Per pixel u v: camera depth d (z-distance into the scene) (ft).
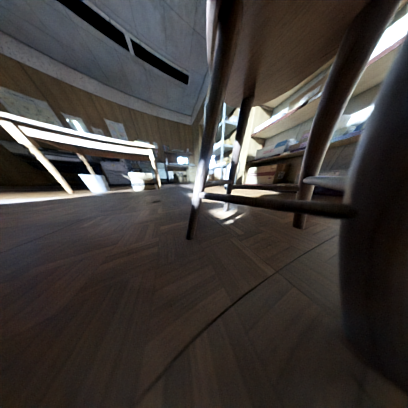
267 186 1.099
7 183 7.600
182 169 14.349
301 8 0.540
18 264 0.839
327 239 0.937
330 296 0.532
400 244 0.308
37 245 1.035
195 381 0.337
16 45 8.303
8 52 8.281
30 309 0.560
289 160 3.923
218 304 0.477
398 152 0.294
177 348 0.382
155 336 0.408
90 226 1.341
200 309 0.463
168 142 12.659
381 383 0.373
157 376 0.349
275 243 0.874
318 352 0.390
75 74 9.054
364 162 0.325
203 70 8.126
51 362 0.411
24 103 8.769
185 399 0.322
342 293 0.404
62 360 0.408
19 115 8.833
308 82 3.419
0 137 8.136
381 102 0.318
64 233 1.209
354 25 0.616
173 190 5.072
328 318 0.463
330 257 0.749
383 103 0.315
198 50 7.193
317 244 0.870
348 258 0.367
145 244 0.914
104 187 5.036
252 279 0.581
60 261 0.812
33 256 0.899
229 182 1.258
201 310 0.460
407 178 0.291
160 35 6.725
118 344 0.407
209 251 0.796
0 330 0.517
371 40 0.603
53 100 9.036
